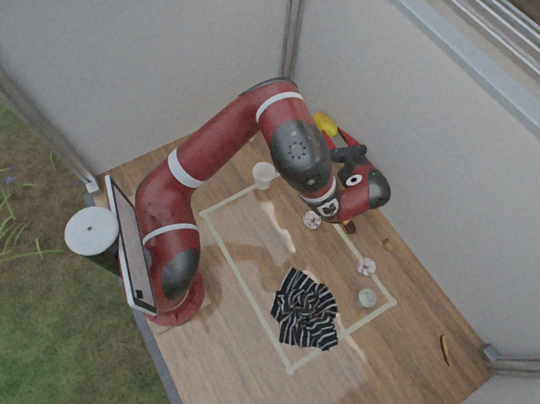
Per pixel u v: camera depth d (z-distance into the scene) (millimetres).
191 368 1020
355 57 984
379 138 1062
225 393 996
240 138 738
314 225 1205
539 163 662
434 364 1051
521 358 943
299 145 592
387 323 1096
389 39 844
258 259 1166
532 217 728
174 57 1027
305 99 1360
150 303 655
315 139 602
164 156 1321
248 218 1228
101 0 789
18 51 784
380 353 1058
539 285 794
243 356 1039
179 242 775
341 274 1156
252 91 675
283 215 1238
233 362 1031
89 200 1236
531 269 793
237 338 1060
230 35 1072
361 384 1020
